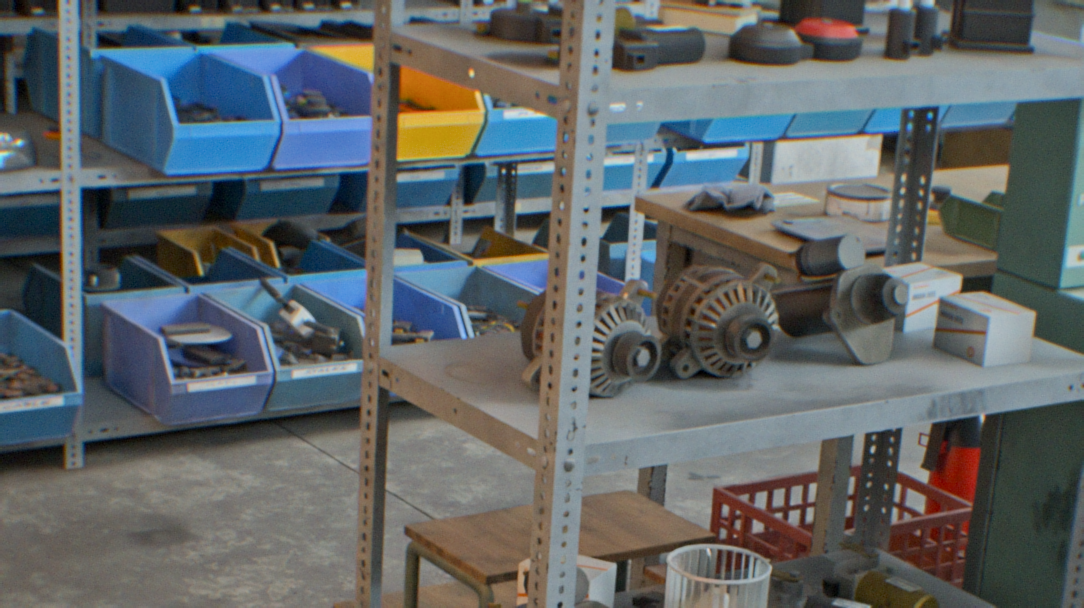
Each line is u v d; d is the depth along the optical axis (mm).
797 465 5834
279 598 4814
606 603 3368
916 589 3459
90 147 5432
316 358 5664
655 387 3076
